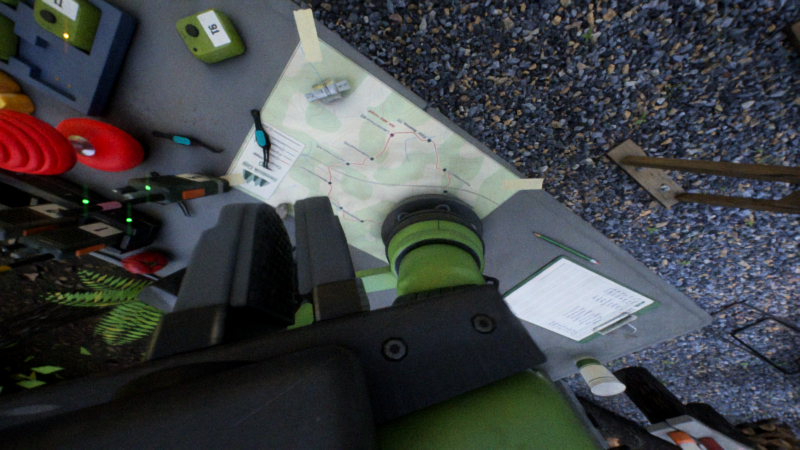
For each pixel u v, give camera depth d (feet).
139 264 1.469
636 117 3.099
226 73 1.071
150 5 0.961
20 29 0.964
